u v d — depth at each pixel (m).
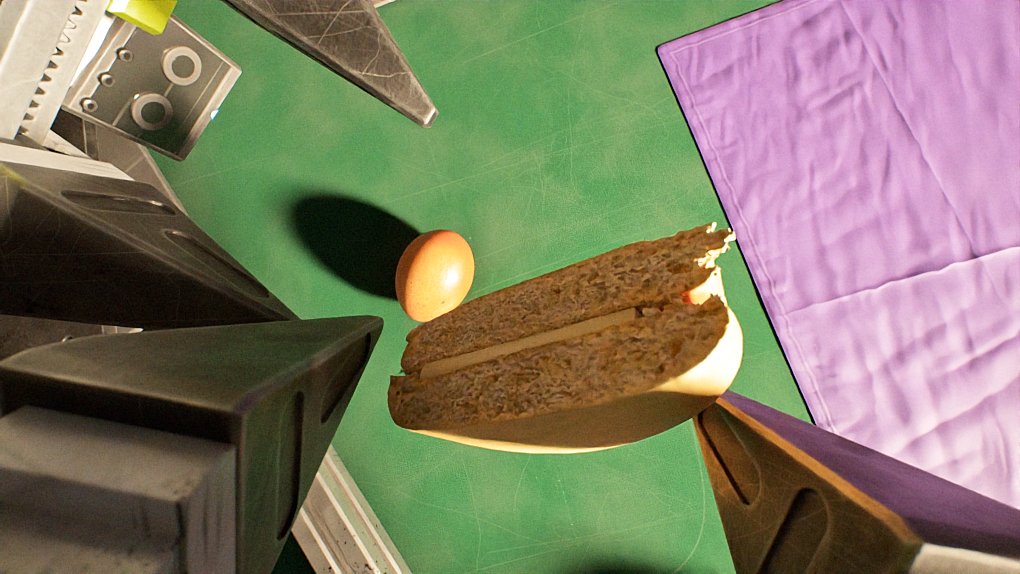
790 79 0.283
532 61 0.314
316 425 0.074
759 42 0.290
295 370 0.063
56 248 0.086
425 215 0.307
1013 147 0.257
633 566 0.252
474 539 0.267
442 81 0.323
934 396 0.242
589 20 0.313
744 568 0.075
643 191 0.287
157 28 0.113
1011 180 0.254
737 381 0.259
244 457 0.052
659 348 0.074
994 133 0.259
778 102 0.282
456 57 0.324
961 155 0.260
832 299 0.258
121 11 0.104
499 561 0.263
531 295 0.098
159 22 0.112
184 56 0.154
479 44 0.323
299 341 0.076
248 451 0.052
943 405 0.241
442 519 0.272
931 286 0.251
